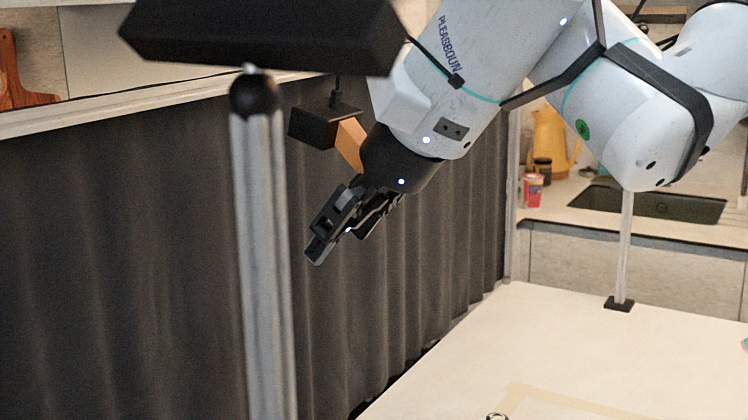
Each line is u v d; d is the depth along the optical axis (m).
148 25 0.414
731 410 1.390
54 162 0.775
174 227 0.945
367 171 0.734
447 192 1.632
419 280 1.560
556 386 1.480
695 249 2.222
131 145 0.862
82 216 0.814
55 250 0.793
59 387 0.824
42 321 0.793
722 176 2.729
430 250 1.606
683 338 1.666
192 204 0.957
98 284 0.851
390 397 1.449
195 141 0.944
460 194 1.700
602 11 0.655
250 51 0.380
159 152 0.908
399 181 0.727
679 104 0.612
